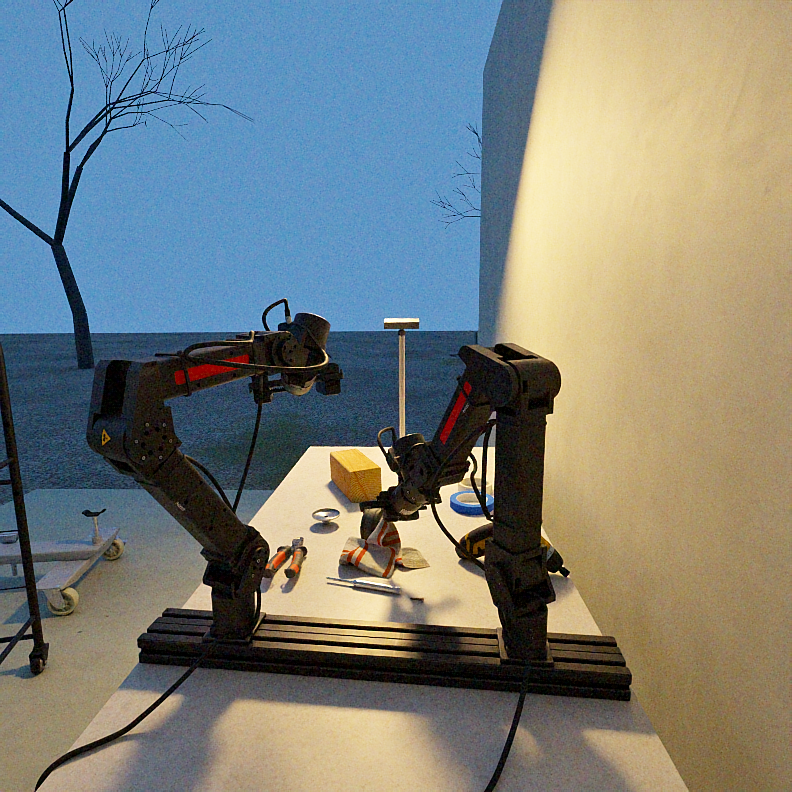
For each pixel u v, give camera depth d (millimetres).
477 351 676
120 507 3374
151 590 2373
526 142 1886
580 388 1259
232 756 592
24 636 1834
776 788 570
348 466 1382
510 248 2217
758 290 599
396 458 928
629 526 967
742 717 629
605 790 546
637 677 932
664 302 828
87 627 2100
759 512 598
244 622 740
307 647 719
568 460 1361
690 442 749
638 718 641
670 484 809
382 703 669
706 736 708
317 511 1246
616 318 1029
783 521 558
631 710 654
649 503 883
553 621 840
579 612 864
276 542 1132
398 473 931
